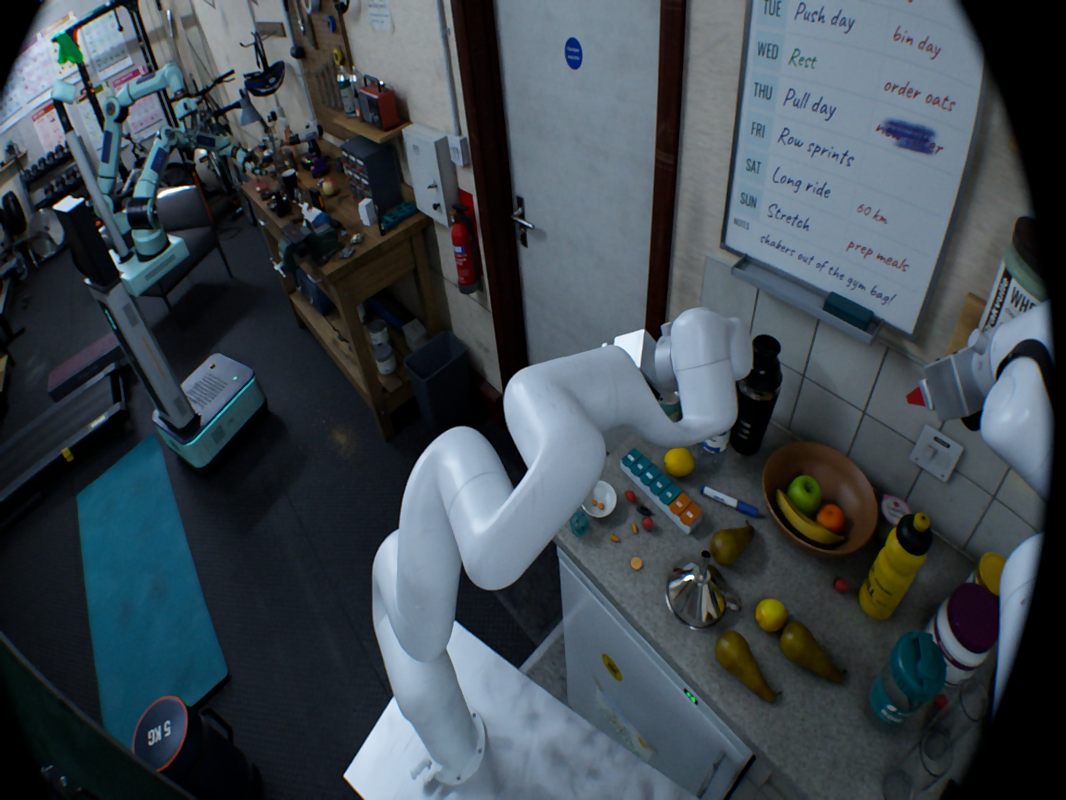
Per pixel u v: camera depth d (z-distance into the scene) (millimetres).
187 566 2371
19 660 857
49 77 5383
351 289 2261
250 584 2272
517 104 1718
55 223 5530
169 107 5121
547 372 561
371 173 2315
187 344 3712
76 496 2768
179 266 3757
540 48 1521
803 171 942
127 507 2685
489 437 2656
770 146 976
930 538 782
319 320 3175
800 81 873
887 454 1028
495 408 2614
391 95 2044
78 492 2832
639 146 1385
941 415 541
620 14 1247
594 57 1375
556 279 1961
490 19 1612
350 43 2300
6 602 2337
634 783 831
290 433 2898
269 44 3273
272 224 2848
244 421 2863
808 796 750
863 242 900
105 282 2133
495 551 509
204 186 6120
